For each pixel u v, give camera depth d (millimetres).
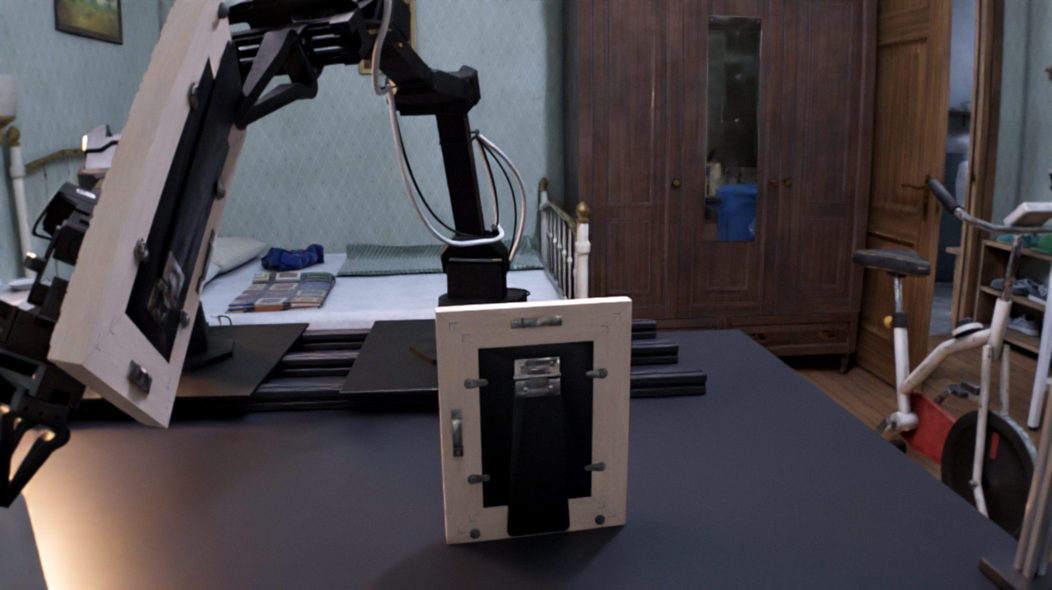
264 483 771
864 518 674
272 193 3760
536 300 2629
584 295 2483
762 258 3417
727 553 628
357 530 678
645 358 1159
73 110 2708
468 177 1015
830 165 3339
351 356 1125
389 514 708
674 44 3167
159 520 688
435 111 893
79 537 649
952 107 5495
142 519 688
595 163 3269
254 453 846
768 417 933
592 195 3294
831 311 3501
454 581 597
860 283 3480
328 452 850
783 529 663
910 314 3246
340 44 532
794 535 652
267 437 893
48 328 528
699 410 964
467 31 3650
